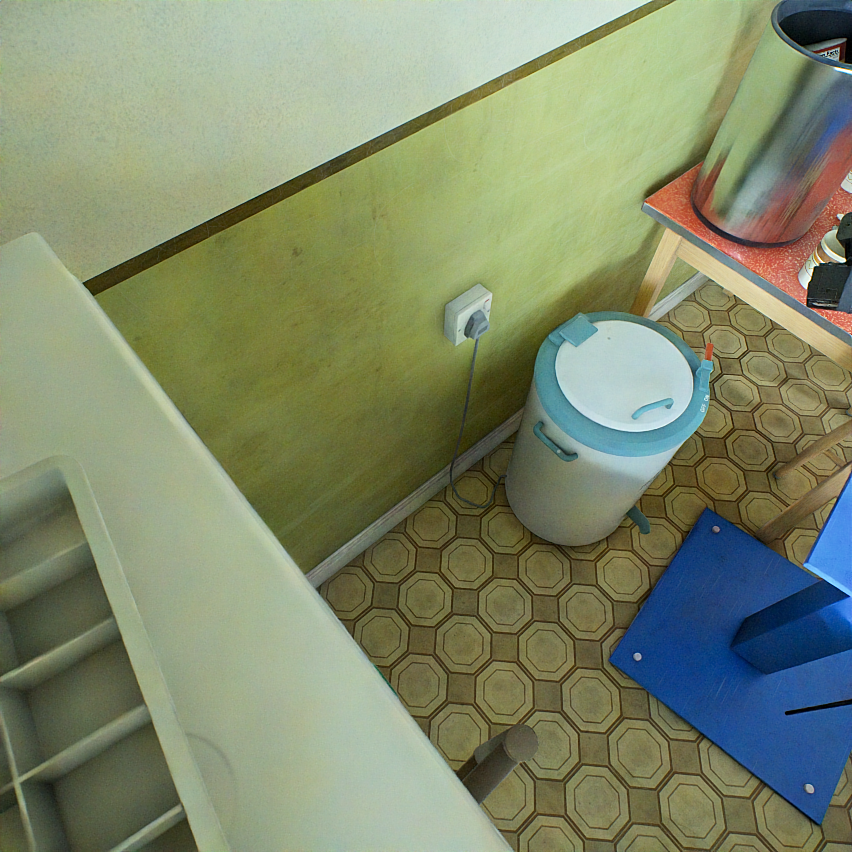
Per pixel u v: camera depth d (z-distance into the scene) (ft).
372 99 2.170
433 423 4.597
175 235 2.007
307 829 0.779
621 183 3.972
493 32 2.339
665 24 3.078
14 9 1.347
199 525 0.994
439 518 5.549
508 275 3.784
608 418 3.766
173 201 1.919
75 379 1.145
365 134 2.257
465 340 3.999
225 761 0.818
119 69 1.566
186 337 2.343
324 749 0.826
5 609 0.904
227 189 2.021
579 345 4.061
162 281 2.096
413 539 5.442
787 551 5.402
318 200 2.321
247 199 2.101
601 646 4.970
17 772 0.738
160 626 0.910
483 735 4.625
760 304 4.139
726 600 5.127
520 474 4.894
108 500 1.016
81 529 0.979
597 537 5.152
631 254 4.987
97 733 0.759
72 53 1.475
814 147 3.289
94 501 0.908
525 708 4.725
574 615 5.099
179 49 1.630
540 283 4.181
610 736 4.626
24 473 0.925
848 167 3.457
